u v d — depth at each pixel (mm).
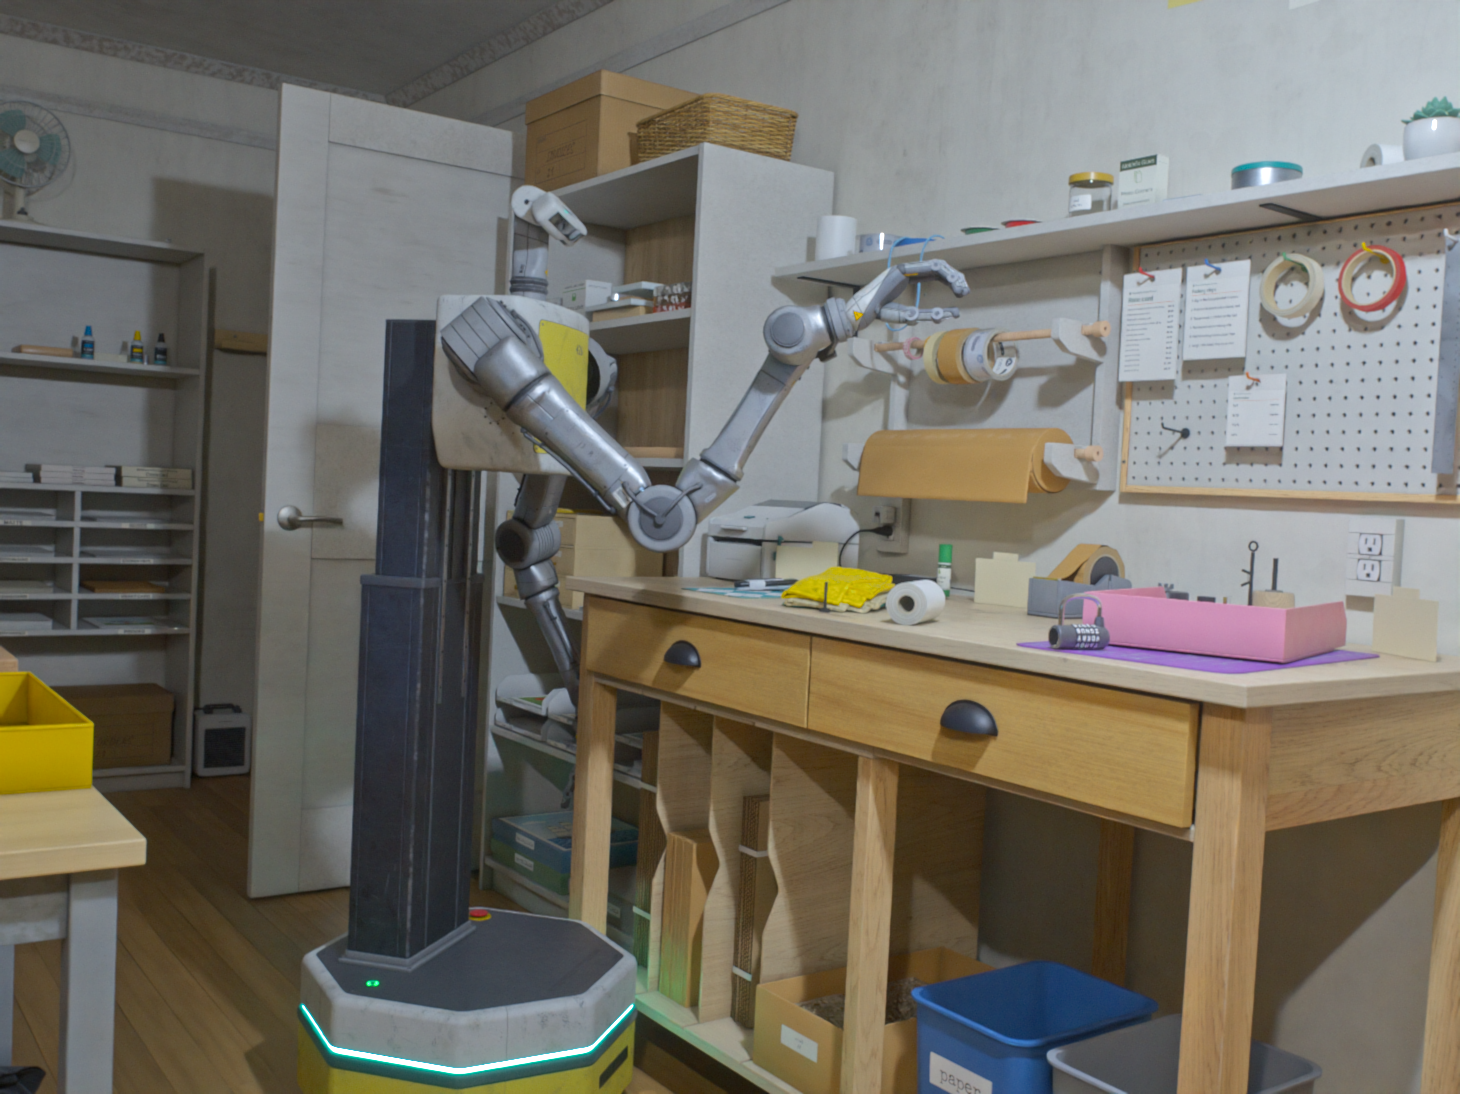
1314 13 2128
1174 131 2336
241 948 3084
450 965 2313
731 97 2948
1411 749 1729
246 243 4927
